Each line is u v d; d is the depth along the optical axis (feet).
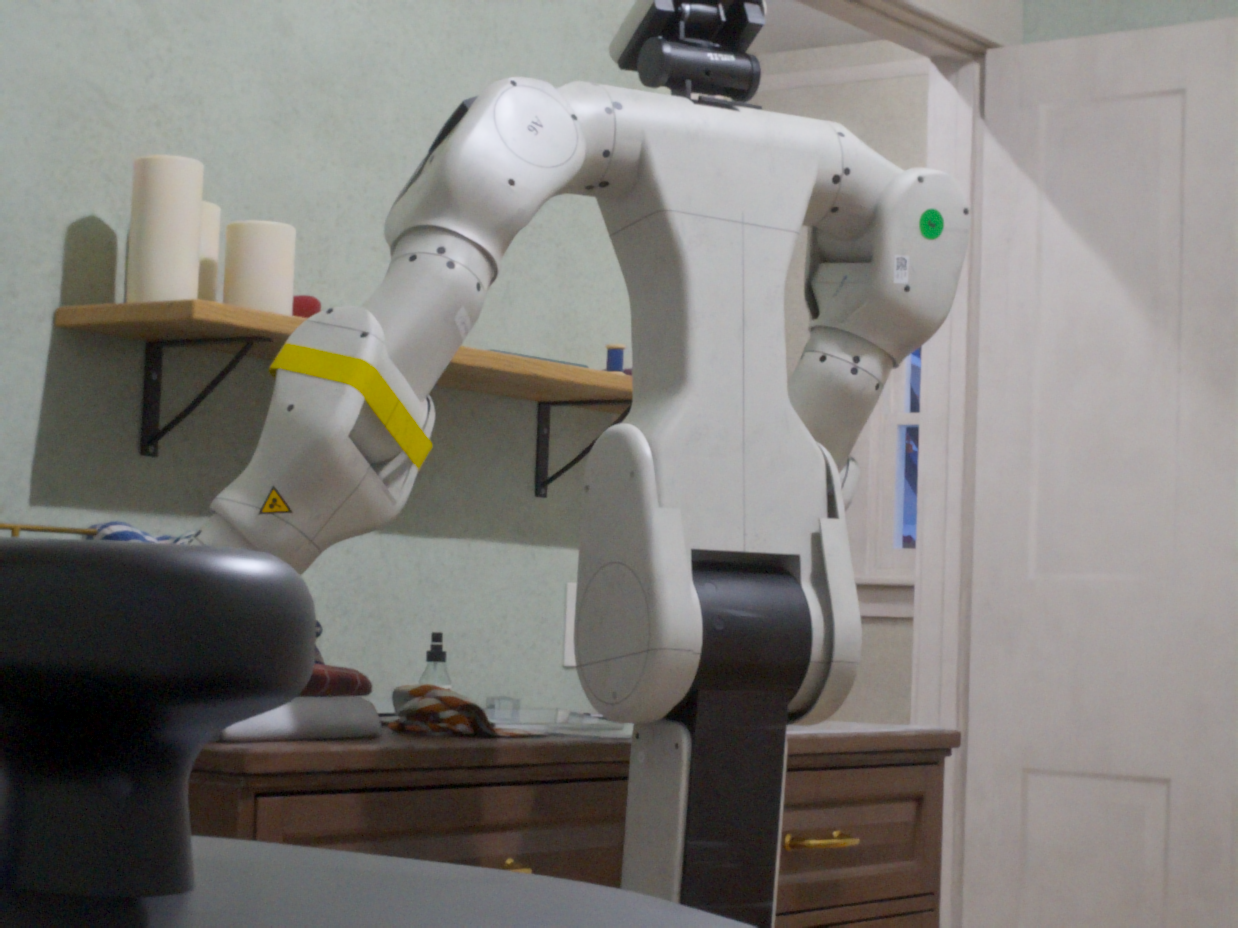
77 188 9.064
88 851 0.447
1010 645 14.438
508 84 7.234
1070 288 14.366
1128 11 14.753
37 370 8.906
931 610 14.917
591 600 7.503
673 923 0.503
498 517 11.045
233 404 9.709
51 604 0.429
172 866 0.456
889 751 10.570
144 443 9.308
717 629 7.307
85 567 0.432
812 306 8.277
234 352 9.618
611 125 7.457
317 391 6.720
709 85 7.817
